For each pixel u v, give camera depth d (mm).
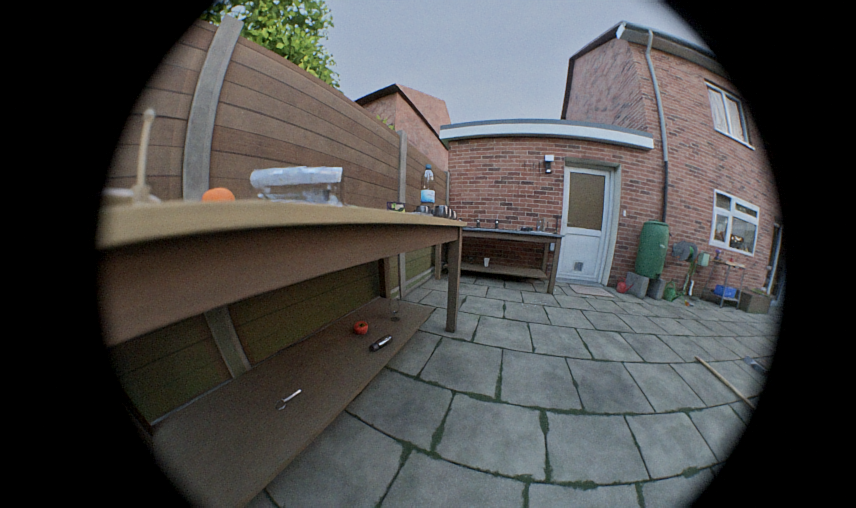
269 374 549
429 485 379
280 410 416
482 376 897
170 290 80
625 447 362
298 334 850
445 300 1943
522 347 1136
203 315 400
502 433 565
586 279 2727
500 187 2763
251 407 381
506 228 2877
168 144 193
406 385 826
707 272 1511
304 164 771
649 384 604
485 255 3102
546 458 430
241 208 128
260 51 332
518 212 2750
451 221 856
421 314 1240
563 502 265
